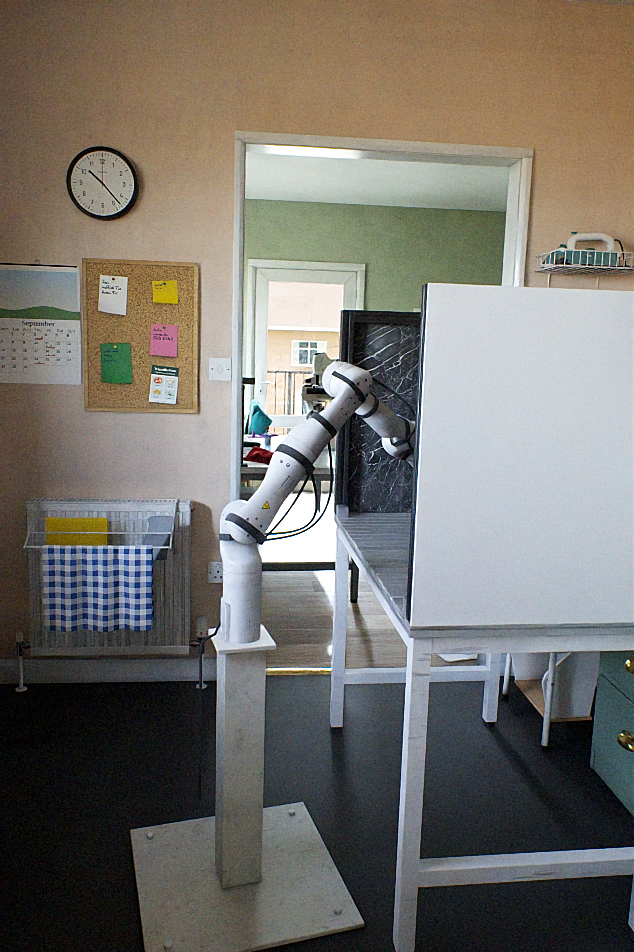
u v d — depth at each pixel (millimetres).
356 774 2417
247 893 1858
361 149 2816
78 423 2868
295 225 6796
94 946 1696
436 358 1460
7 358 2798
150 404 2872
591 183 2924
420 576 1526
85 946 1695
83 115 2702
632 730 2234
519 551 1544
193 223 2797
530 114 2860
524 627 1582
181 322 2837
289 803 2252
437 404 1474
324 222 6818
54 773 2371
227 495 2969
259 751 1842
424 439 1482
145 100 2715
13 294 2766
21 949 1681
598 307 1484
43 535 2818
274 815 2171
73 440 2876
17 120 2683
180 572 2896
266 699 2915
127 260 2779
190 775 2383
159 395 2863
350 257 6889
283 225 6785
